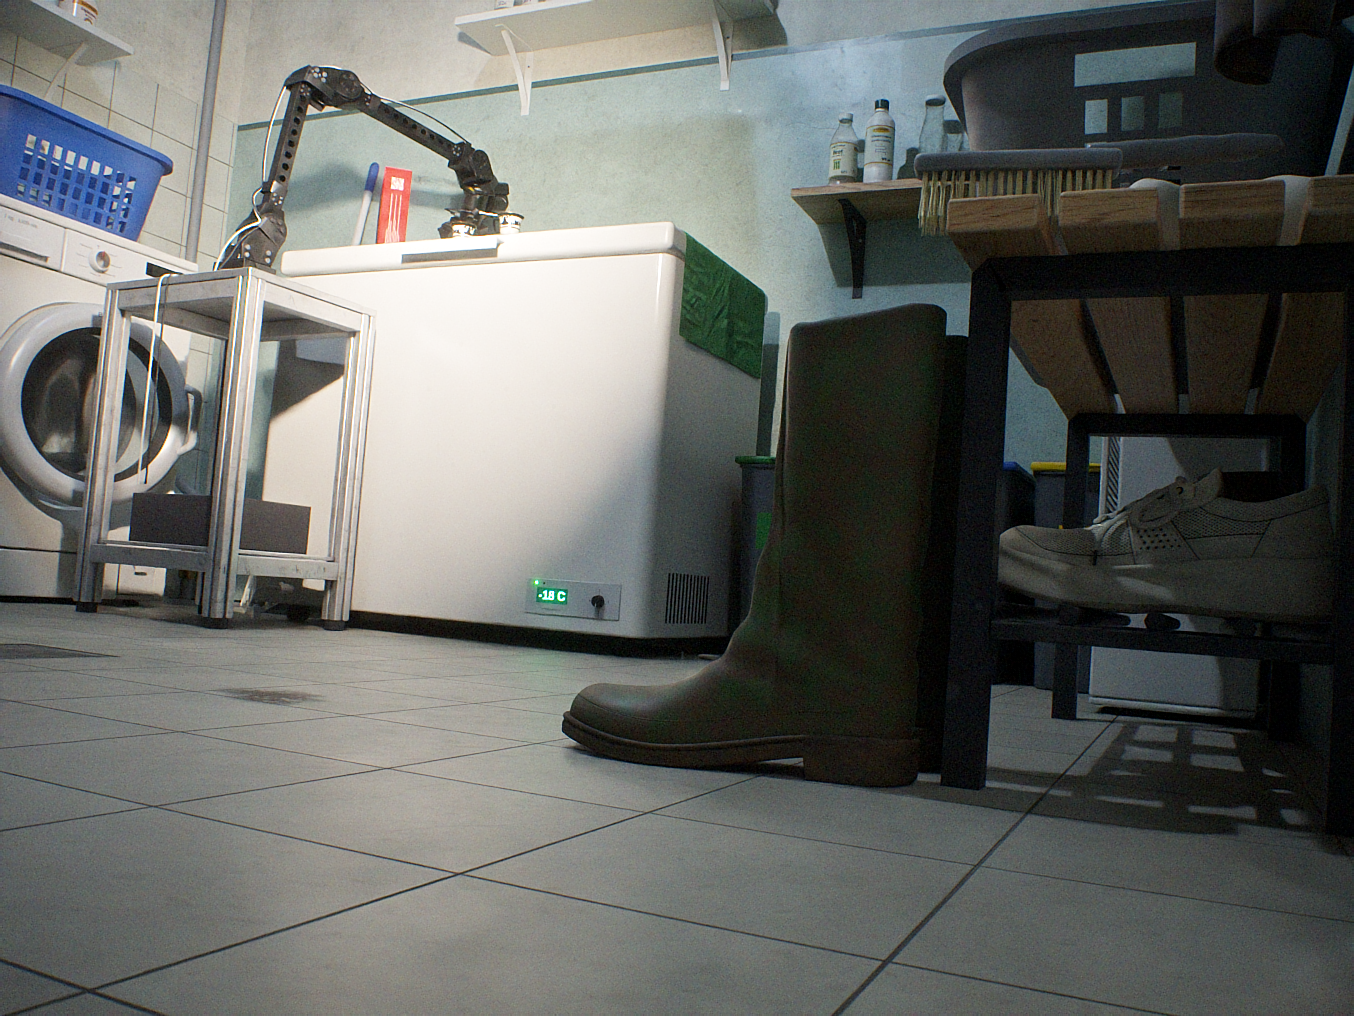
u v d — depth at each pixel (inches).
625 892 20.55
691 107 118.04
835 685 34.88
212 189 142.05
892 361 35.07
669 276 88.76
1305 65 41.70
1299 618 35.04
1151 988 17.02
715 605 99.15
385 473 97.84
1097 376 53.25
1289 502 35.88
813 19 113.22
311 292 89.95
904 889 22.20
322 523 100.26
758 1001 15.45
